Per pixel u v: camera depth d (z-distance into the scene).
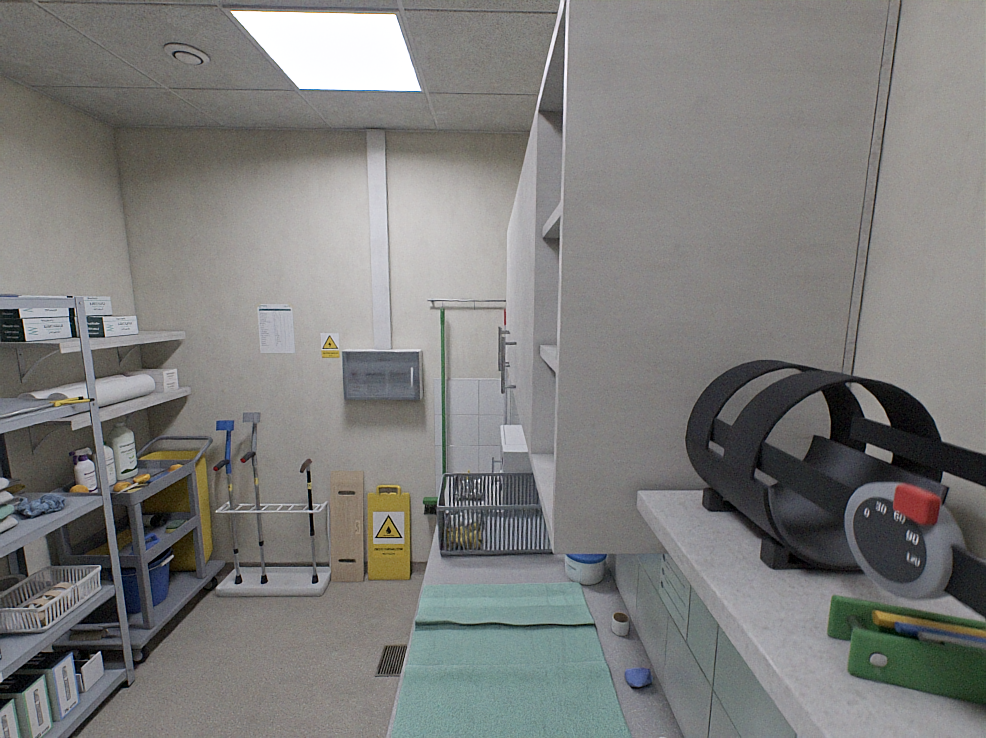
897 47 0.446
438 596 1.339
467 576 1.444
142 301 2.657
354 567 2.853
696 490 0.502
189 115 2.349
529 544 1.630
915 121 0.427
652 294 0.479
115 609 2.360
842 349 0.493
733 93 0.450
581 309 0.480
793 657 0.266
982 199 0.368
